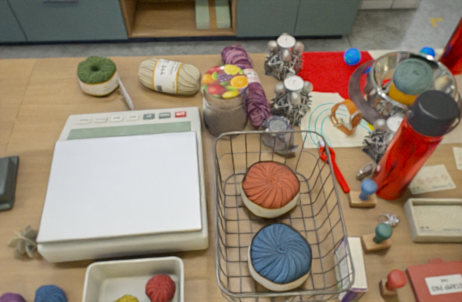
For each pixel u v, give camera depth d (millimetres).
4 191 729
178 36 2354
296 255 637
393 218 731
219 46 2366
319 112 897
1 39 2232
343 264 646
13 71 963
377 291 676
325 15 2196
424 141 623
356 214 757
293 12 2171
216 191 651
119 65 978
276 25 2235
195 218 652
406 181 714
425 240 721
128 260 646
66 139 767
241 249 715
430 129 599
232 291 673
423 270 681
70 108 899
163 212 658
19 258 702
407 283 684
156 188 683
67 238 631
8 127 866
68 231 637
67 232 636
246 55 951
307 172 809
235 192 776
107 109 898
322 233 734
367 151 836
